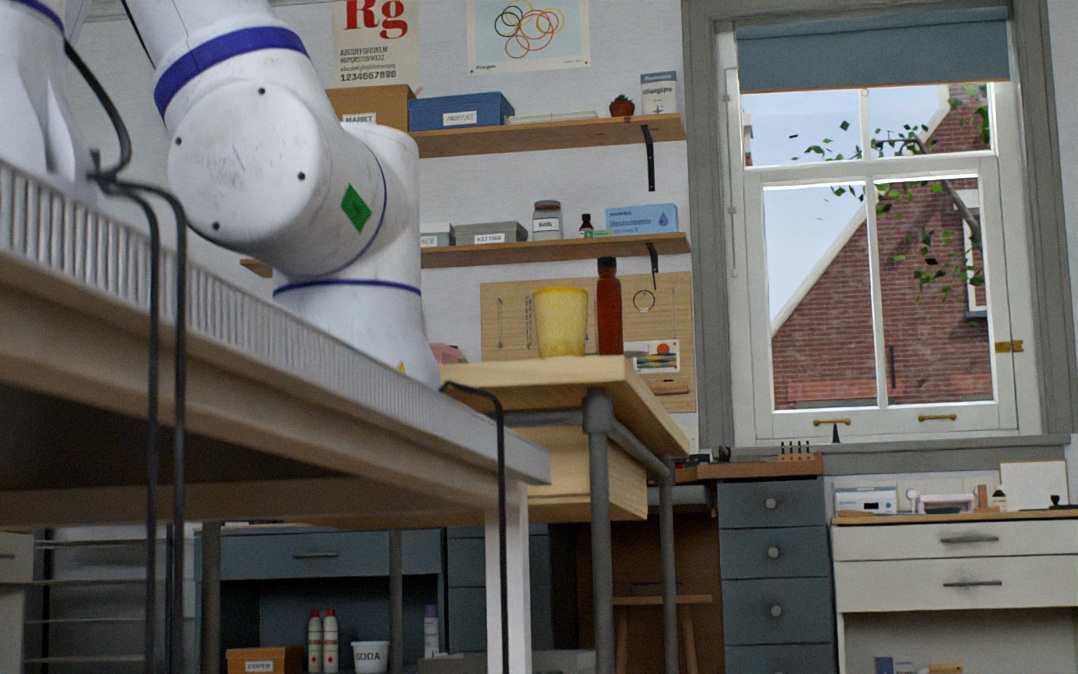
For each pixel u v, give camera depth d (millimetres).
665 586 3394
